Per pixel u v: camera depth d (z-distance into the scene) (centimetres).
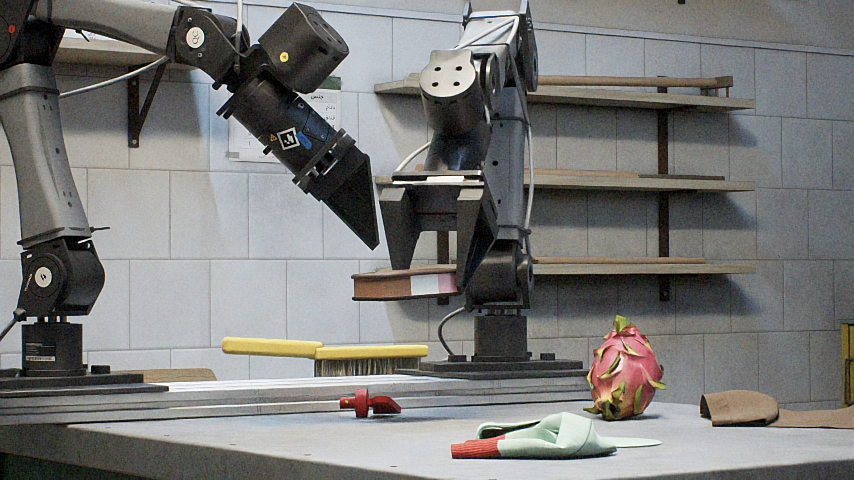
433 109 201.8
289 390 211.0
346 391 214.6
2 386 197.5
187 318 434.0
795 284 541.5
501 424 166.7
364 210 195.9
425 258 470.9
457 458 156.1
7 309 410.0
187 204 434.7
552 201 493.5
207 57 194.6
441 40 475.1
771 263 536.5
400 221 200.5
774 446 165.1
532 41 236.5
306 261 451.9
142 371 396.9
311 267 452.6
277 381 224.7
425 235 471.1
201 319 436.0
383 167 464.6
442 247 473.1
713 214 524.6
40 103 205.4
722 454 157.9
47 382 201.1
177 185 433.4
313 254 453.0
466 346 477.2
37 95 205.2
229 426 193.3
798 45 543.7
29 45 206.4
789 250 540.5
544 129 492.5
